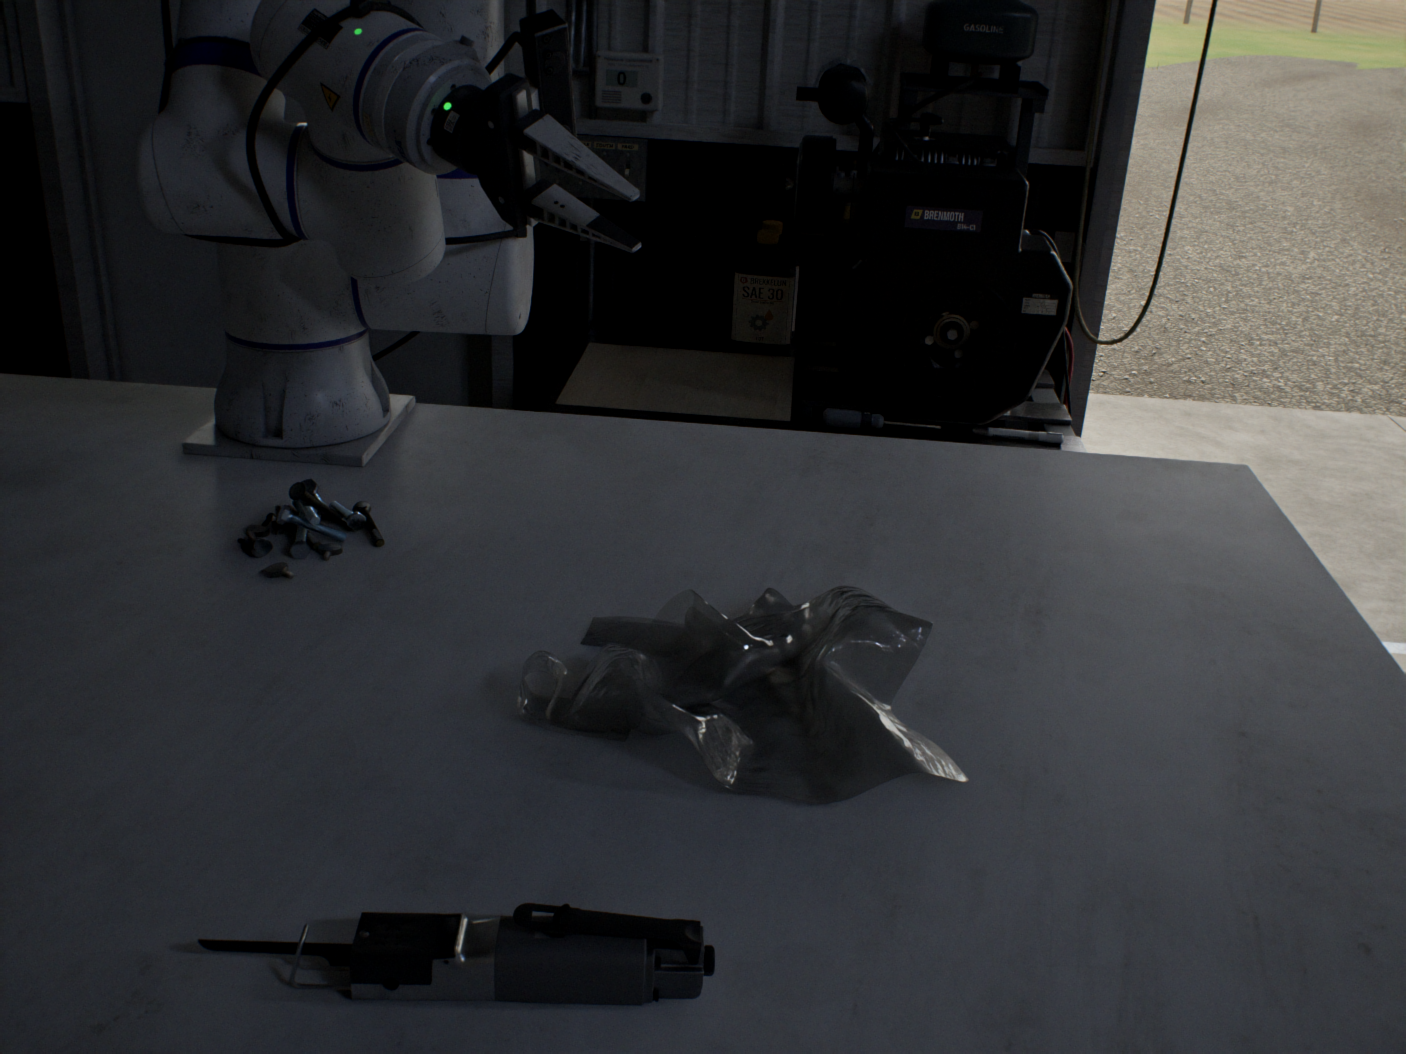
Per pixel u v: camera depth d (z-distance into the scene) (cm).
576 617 119.4
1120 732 106.5
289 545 129.5
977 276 214.3
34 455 146.6
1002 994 79.7
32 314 289.8
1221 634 122.4
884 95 255.5
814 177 221.4
